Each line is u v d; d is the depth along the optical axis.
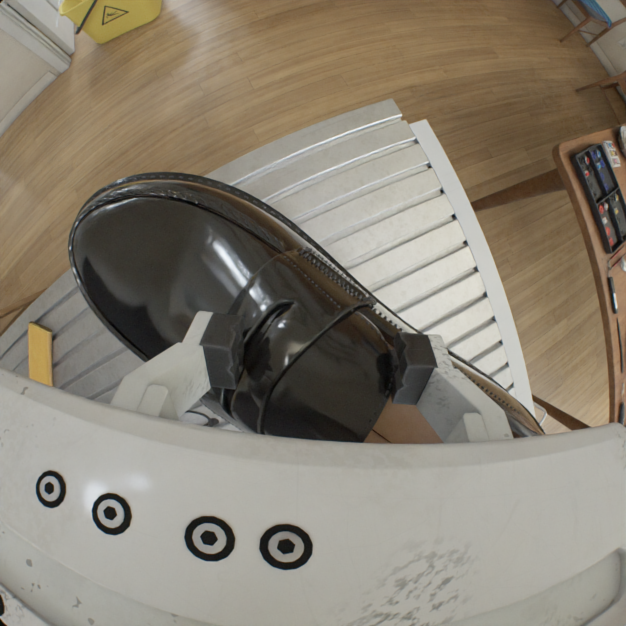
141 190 0.128
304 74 1.091
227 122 1.103
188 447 0.052
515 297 1.246
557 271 1.245
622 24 0.587
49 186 1.071
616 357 0.500
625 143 0.433
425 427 0.167
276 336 0.103
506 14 1.053
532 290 1.247
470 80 1.118
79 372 0.400
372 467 0.054
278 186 0.386
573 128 1.161
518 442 0.060
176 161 1.110
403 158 0.389
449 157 1.162
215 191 0.140
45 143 1.034
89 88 1.017
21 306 0.822
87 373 0.413
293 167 0.384
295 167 0.385
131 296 0.131
